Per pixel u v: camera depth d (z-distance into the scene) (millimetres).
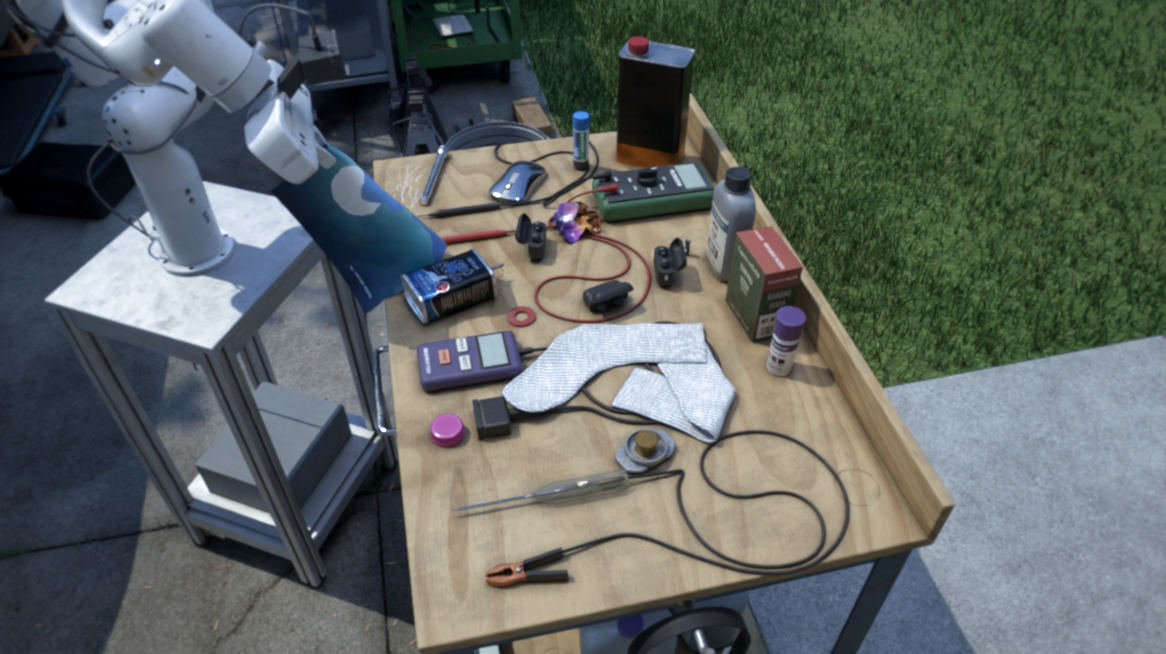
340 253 1164
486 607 834
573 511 916
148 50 934
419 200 1330
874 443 976
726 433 995
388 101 2949
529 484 941
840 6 3932
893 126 3140
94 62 1158
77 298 1338
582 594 845
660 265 1165
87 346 1397
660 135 1343
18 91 3175
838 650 1091
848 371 1013
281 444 1746
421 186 1358
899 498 928
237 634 1705
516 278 1195
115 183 2754
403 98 2988
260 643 1692
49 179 2643
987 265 2534
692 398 1017
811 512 915
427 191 1325
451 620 824
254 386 1948
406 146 2911
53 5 1119
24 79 3246
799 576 916
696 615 862
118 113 1178
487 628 818
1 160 2819
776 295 1053
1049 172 2940
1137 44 3642
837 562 879
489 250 1240
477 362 1046
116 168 2749
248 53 941
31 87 3197
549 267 1212
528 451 974
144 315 1310
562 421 1007
